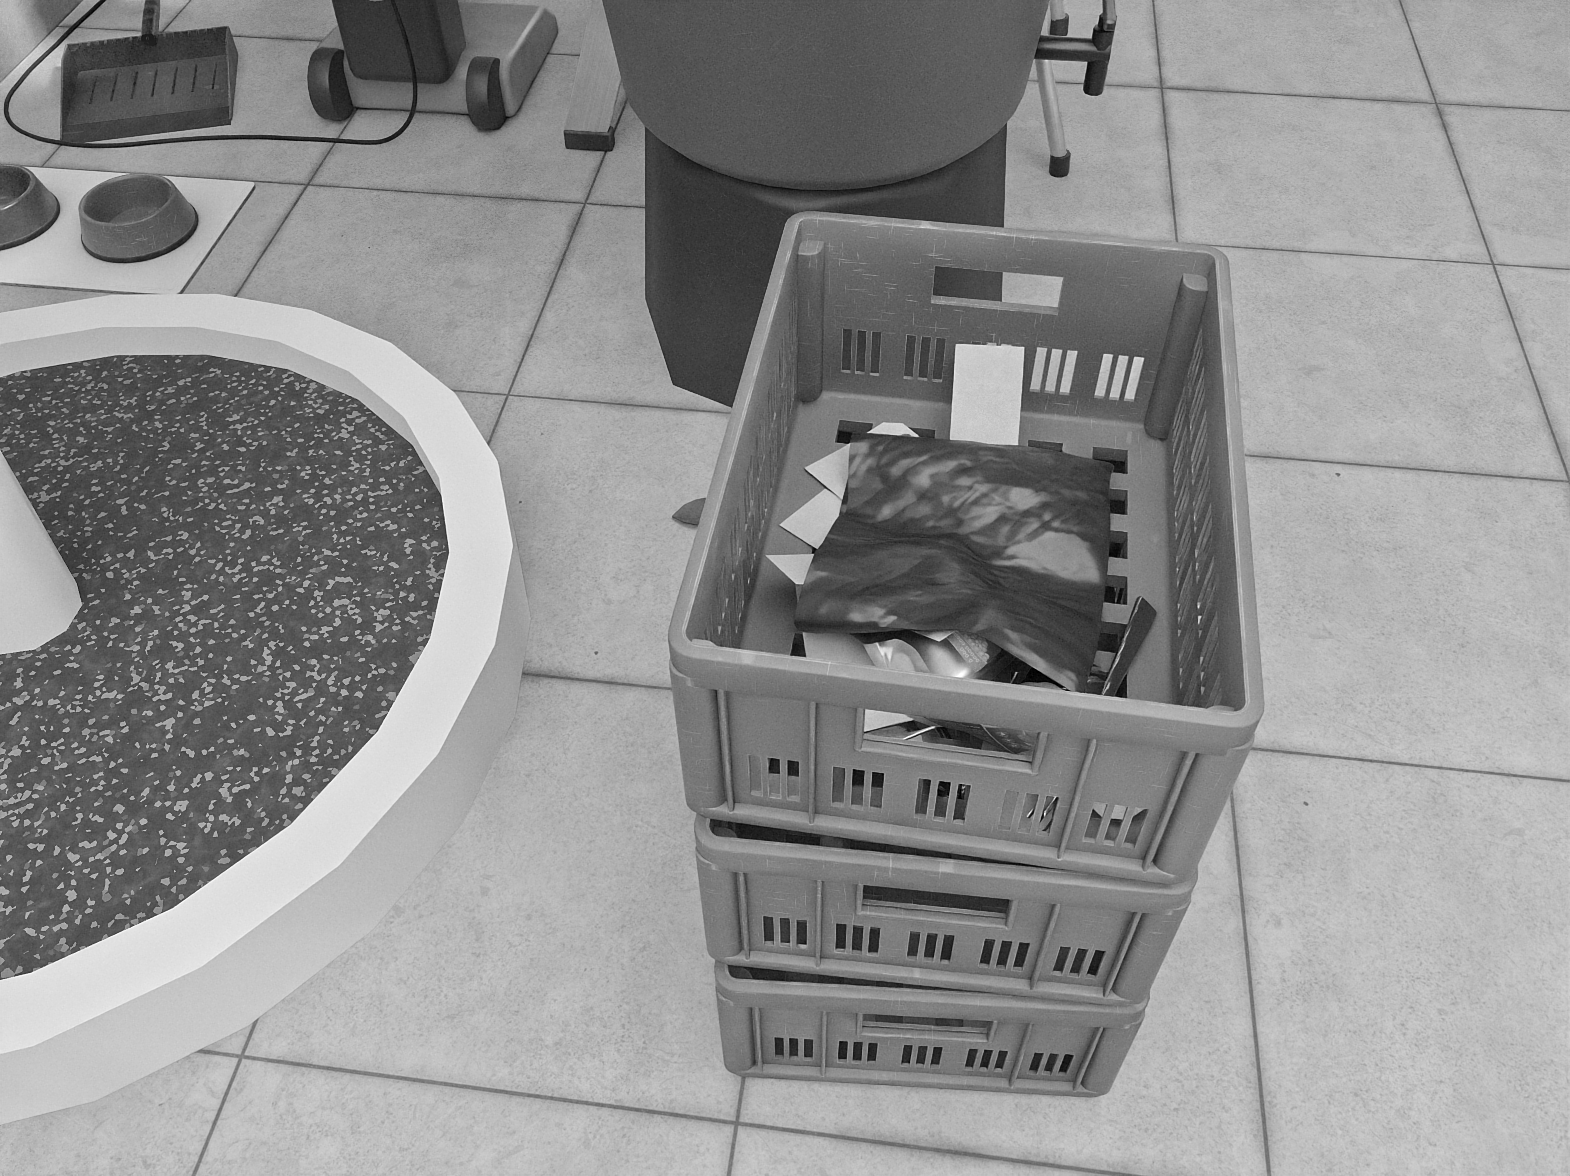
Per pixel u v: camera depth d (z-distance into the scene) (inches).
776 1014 37.76
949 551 34.73
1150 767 27.30
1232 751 26.01
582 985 43.30
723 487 29.79
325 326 58.85
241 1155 39.95
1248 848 46.24
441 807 45.61
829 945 35.08
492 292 67.38
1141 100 78.64
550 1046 42.00
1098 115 77.62
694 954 43.95
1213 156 74.64
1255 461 58.72
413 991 43.25
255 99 80.05
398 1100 40.96
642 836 46.87
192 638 48.84
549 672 51.58
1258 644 26.70
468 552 49.93
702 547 28.61
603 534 56.37
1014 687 26.08
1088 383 39.17
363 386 56.55
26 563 46.45
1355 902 44.86
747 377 32.22
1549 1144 39.67
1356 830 46.65
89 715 46.61
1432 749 48.80
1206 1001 42.68
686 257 57.20
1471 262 67.94
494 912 45.04
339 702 47.26
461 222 71.42
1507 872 45.51
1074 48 53.85
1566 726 49.38
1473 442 59.32
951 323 38.38
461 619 47.81
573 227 70.90
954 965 35.10
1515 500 56.96
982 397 38.61
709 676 27.05
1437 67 80.68
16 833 43.77
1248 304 65.95
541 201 72.61
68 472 54.71
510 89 76.64
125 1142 40.25
